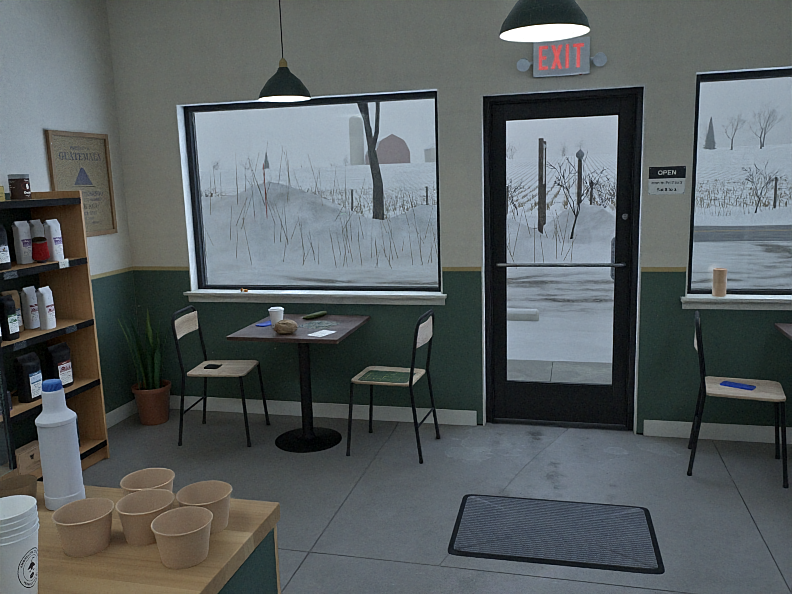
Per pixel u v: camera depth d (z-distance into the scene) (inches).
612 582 110.39
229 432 181.57
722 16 151.22
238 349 194.06
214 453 167.86
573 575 112.61
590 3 157.07
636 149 162.43
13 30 155.12
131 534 55.19
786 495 137.60
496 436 172.93
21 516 46.31
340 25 171.52
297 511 137.20
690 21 152.87
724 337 162.54
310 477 152.62
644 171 160.46
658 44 155.18
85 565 52.87
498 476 150.12
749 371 162.52
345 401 188.90
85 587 49.99
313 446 168.88
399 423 184.16
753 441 164.58
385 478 150.90
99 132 183.44
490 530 126.85
